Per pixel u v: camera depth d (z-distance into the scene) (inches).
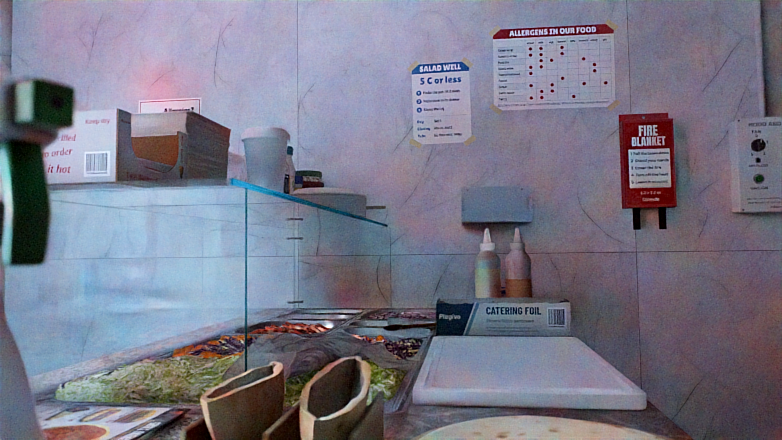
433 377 34.47
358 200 60.70
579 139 82.19
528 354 40.90
